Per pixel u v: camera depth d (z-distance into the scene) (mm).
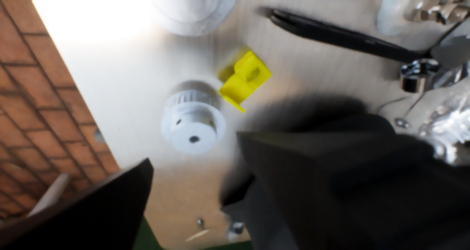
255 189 193
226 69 139
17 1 555
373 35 144
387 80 178
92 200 61
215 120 145
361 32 140
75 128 879
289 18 93
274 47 135
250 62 126
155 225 289
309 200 50
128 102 142
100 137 686
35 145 902
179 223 300
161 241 336
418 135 250
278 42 133
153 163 193
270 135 76
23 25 594
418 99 205
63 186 1020
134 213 81
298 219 61
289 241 155
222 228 351
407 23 135
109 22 107
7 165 948
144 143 173
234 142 196
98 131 694
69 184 1131
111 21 106
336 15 128
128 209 78
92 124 884
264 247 169
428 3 115
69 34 107
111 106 141
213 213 300
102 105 140
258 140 73
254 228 189
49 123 838
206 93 148
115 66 123
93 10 102
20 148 895
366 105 196
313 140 54
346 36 93
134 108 146
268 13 119
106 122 150
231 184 251
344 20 132
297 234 67
